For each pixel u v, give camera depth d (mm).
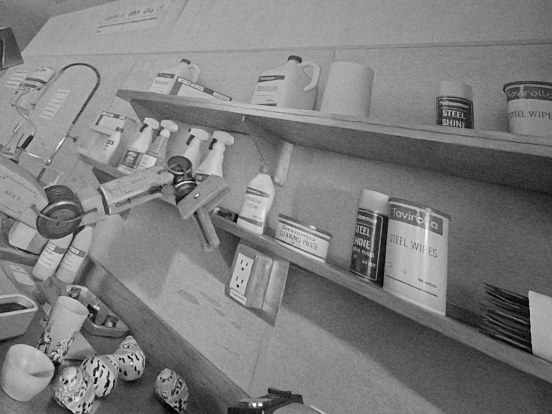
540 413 539
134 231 1309
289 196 1036
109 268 1266
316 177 1024
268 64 1464
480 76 933
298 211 989
